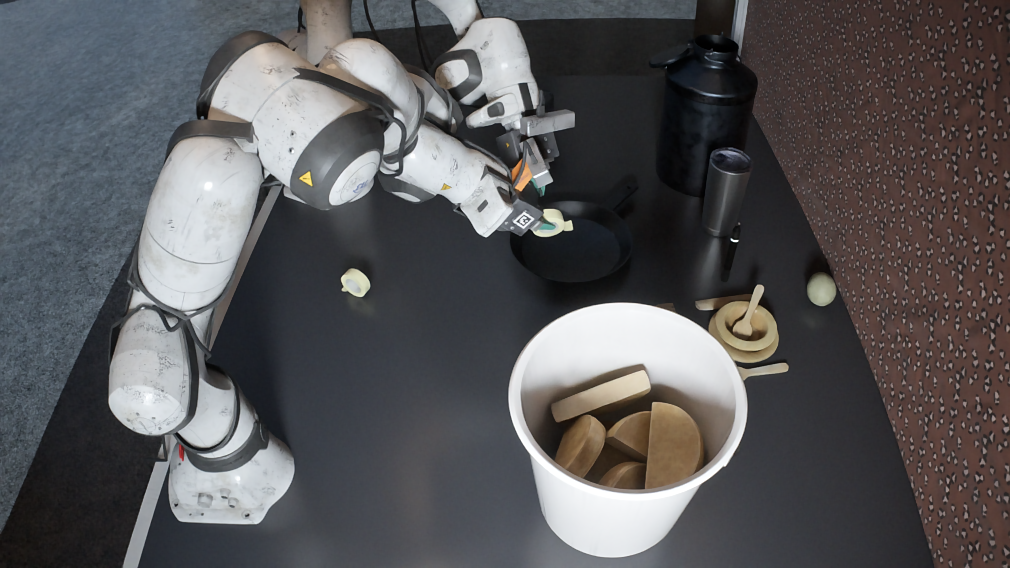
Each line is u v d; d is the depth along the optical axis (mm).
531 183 1041
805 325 1108
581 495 679
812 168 1278
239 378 1079
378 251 1303
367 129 580
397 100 672
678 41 3872
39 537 1618
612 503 666
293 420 1014
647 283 1204
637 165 1482
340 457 962
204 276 591
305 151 553
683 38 3908
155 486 922
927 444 819
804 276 1198
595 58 3697
